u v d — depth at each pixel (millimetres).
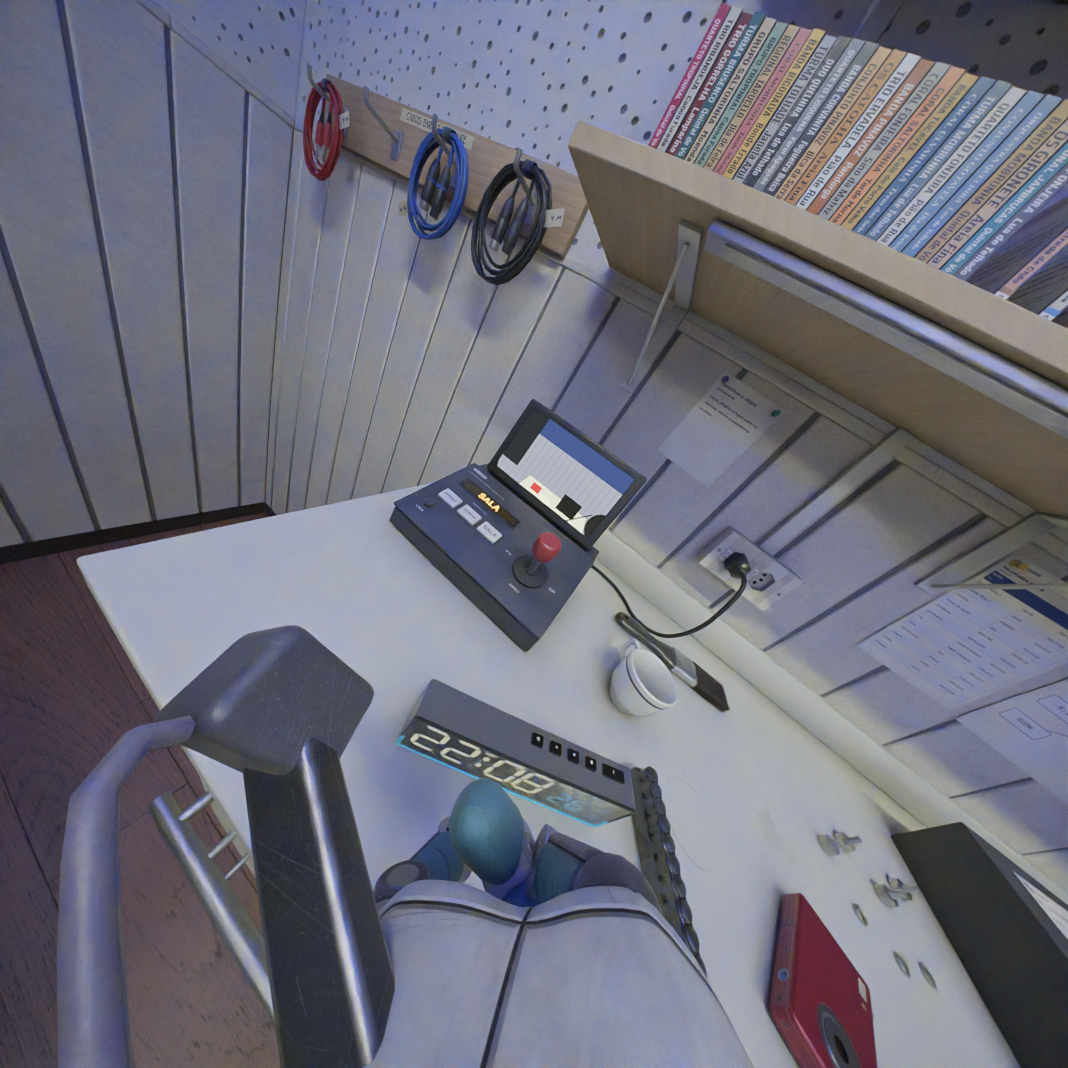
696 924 192
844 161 212
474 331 570
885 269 187
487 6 418
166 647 166
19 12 378
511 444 411
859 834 337
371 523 332
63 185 481
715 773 302
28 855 466
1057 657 330
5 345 531
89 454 713
